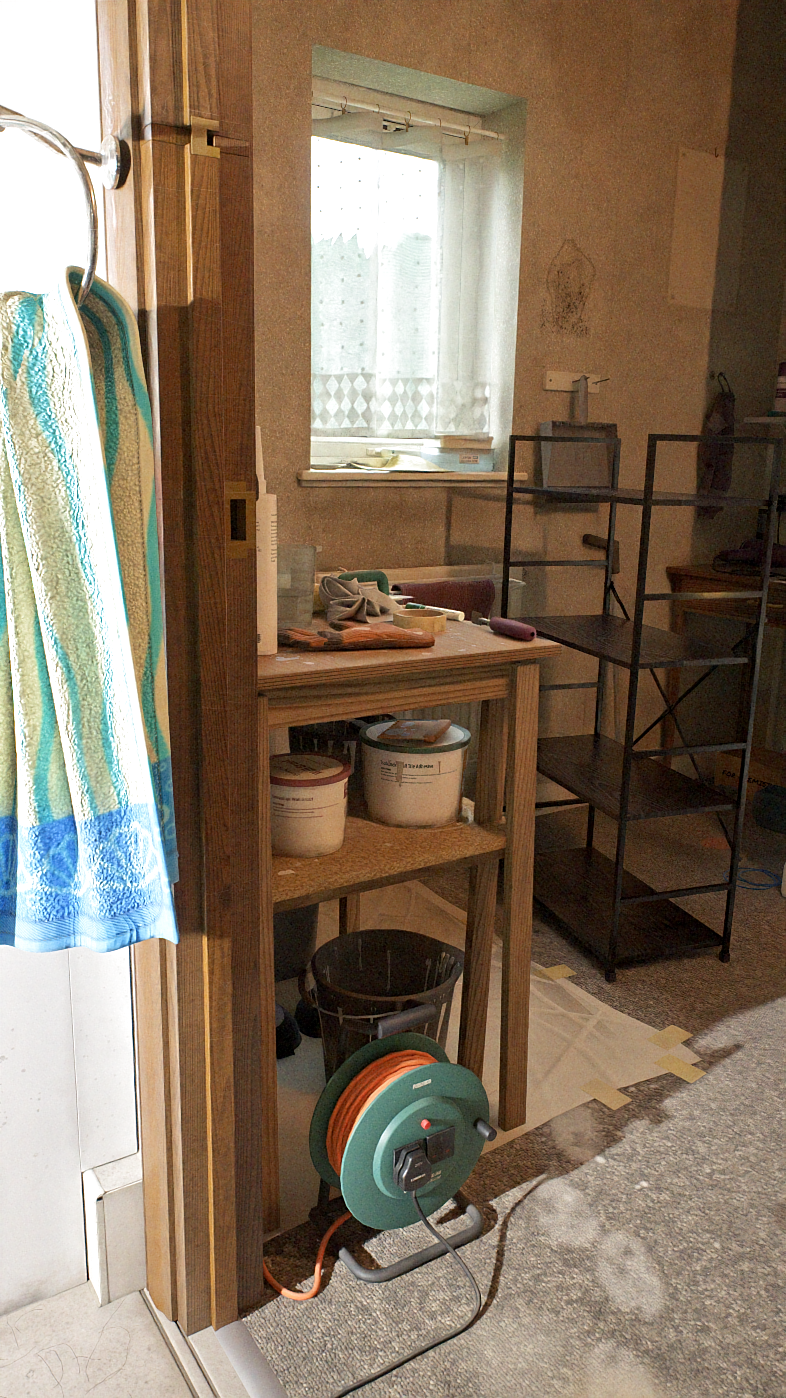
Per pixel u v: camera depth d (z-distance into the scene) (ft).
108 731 3.124
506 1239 4.796
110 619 3.057
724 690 11.662
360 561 8.718
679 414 10.383
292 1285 4.504
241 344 3.479
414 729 5.459
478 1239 4.792
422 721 5.631
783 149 10.400
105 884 3.147
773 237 10.584
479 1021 5.790
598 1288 4.527
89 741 3.088
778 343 10.951
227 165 3.329
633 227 9.564
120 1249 4.363
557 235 9.119
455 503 9.123
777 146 10.347
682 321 10.142
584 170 9.131
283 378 7.999
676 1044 6.405
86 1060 4.273
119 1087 4.383
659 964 7.422
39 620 3.088
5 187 4.623
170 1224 4.187
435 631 5.327
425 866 4.998
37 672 3.090
